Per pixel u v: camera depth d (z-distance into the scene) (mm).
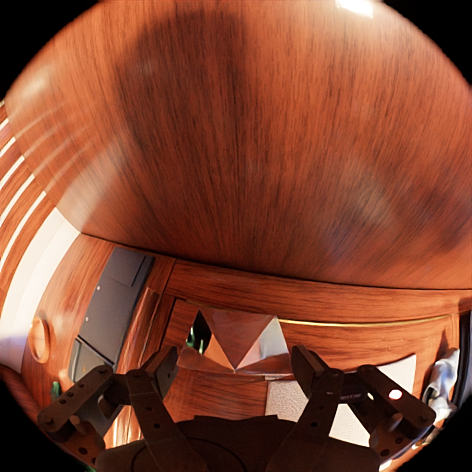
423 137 61
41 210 236
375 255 188
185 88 86
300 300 255
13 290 150
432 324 177
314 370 68
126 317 232
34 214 215
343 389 52
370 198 126
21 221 177
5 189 101
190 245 266
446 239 118
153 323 240
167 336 228
